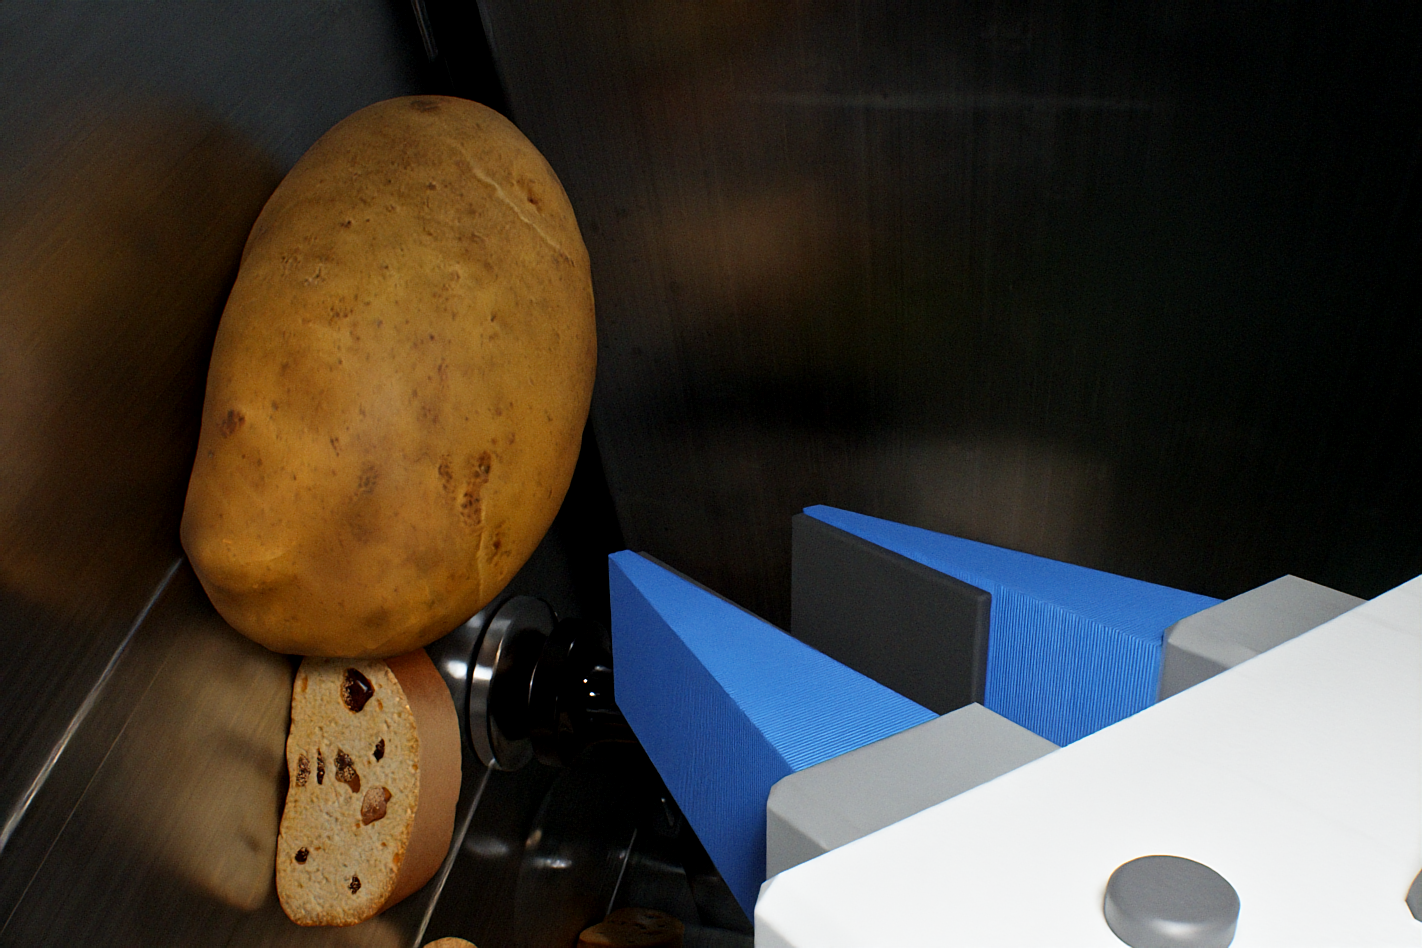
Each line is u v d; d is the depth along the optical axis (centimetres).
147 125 21.1
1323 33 24.1
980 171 29.0
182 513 23.4
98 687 21.5
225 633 25.1
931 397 35.0
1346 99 25.0
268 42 24.1
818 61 28.0
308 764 27.6
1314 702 7.2
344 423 20.4
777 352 35.3
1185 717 7.1
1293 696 7.3
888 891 5.5
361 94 27.6
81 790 21.1
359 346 20.5
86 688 21.2
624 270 34.5
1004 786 6.4
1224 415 32.5
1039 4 25.4
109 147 20.2
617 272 34.6
